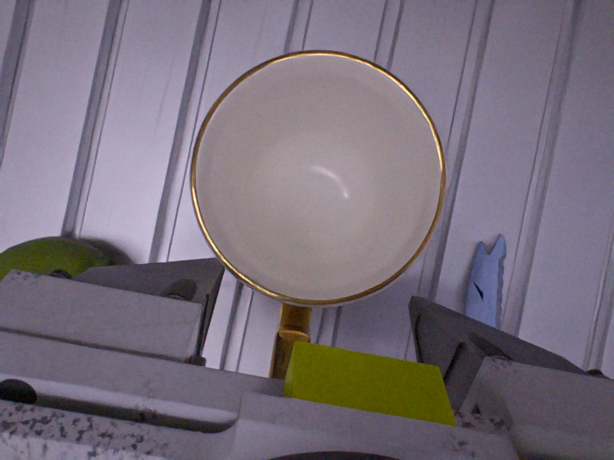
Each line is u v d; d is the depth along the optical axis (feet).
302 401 0.276
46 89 0.958
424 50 0.973
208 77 0.964
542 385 0.392
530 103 0.977
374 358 0.320
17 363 0.299
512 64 0.977
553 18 0.979
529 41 0.978
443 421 0.285
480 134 0.975
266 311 0.964
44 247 0.804
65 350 0.315
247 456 0.268
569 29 1.011
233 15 0.966
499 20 0.977
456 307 0.971
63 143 0.958
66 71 0.959
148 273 0.464
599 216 0.978
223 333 0.962
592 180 0.979
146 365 0.319
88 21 0.960
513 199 0.975
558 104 0.992
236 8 0.966
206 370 0.326
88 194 0.960
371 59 0.971
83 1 0.960
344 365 0.308
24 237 0.955
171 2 0.964
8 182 0.955
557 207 0.977
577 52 0.980
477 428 0.333
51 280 0.375
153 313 0.368
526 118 0.977
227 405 0.305
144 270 0.472
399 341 0.969
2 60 0.956
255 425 0.258
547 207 0.976
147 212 0.960
